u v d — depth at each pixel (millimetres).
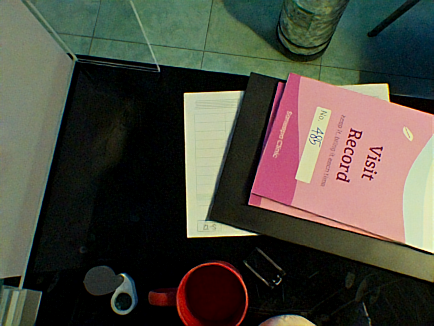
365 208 556
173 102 622
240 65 1429
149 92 627
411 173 562
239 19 1464
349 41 1425
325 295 556
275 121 586
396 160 566
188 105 616
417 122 575
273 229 568
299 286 560
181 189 595
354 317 549
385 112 581
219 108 614
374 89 608
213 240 578
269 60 1427
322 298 555
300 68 1415
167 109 620
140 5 1495
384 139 573
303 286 560
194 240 580
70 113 627
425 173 561
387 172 564
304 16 1150
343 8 1136
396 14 1210
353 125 579
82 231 590
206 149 603
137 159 607
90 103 629
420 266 549
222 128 608
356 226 552
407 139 571
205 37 1457
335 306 553
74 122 624
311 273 563
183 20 1474
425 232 546
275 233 567
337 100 588
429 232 545
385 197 557
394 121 577
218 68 1431
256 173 579
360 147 573
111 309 567
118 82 633
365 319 547
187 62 1441
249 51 1437
